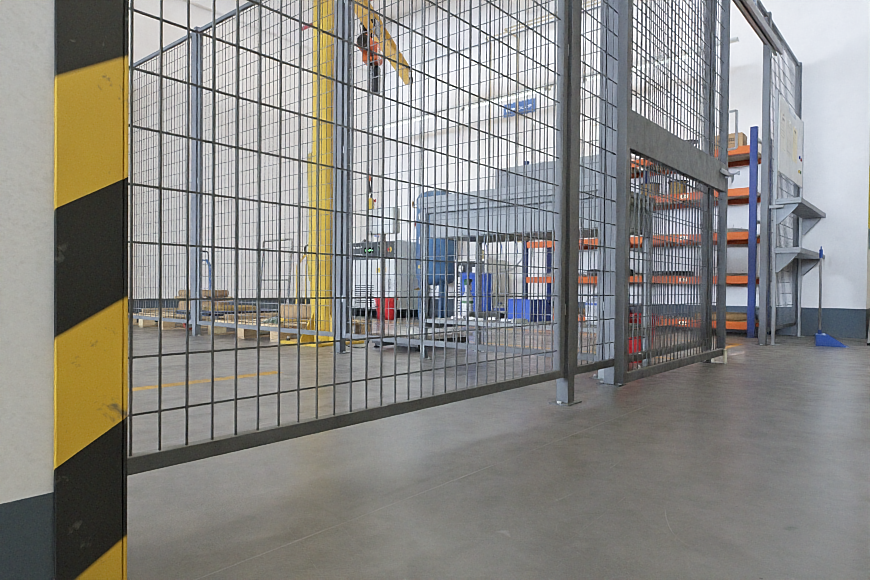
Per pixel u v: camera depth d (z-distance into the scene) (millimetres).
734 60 6068
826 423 1926
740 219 6037
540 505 1175
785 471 1411
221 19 4735
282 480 1312
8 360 440
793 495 1246
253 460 1460
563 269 2176
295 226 8078
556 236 2178
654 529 1063
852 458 1526
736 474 1384
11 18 438
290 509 1142
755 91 5945
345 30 3786
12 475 443
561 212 2164
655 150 2639
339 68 3809
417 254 8018
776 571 908
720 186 3411
